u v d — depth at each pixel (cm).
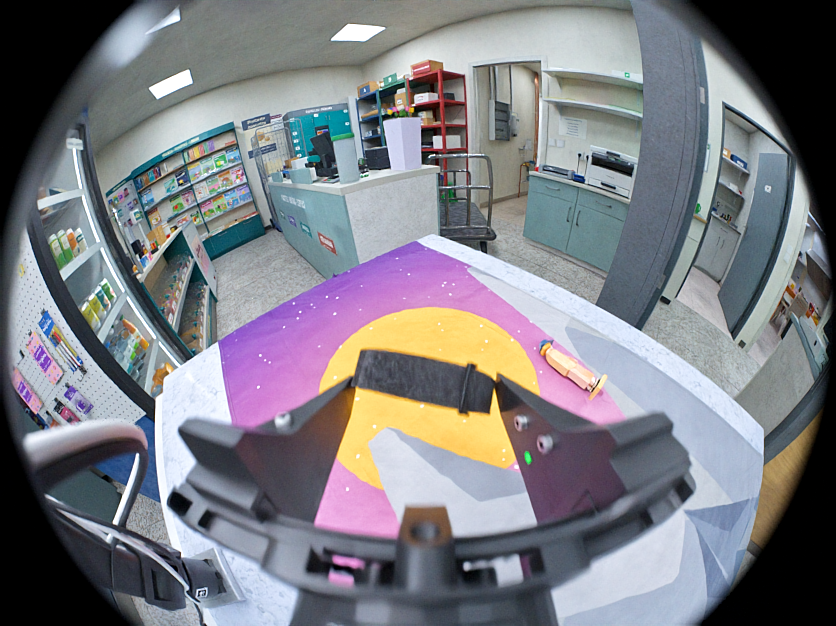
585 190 157.2
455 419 32.0
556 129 175.1
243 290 216.3
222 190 275.1
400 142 109.0
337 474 26.8
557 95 149.4
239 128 246.6
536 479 7.3
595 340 39.5
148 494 45.6
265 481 5.1
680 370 29.7
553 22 88.4
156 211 212.4
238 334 48.8
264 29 95.3
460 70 201.1
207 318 150.5
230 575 12.7
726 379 76.9
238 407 34.4
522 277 57.1
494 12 113.9
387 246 133.0
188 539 14.9
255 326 50.7
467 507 22.7
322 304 54.9
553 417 7.2
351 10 108.7
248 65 160.9
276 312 53.8
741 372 72.1
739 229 105.1
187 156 205.9
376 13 123.0
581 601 9.5
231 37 81.4
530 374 36.2
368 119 322.1
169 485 20.8
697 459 16.3
